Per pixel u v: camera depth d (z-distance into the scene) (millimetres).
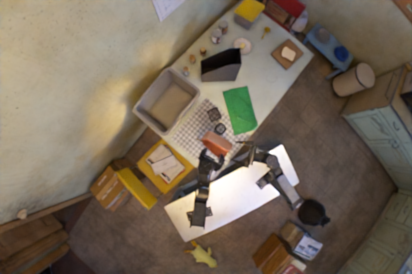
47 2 383
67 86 736
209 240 2108
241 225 2117
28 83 524
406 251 1298
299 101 2181
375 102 1559
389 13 1062
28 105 583
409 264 1198
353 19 1457
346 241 2100
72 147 1091
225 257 2098
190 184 2001
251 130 1410
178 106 1417
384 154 1872
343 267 2046
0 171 583
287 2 1469
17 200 797
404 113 1273
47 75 590
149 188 2134
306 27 2086
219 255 2099
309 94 2186
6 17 291
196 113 1417
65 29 524
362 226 2108
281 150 1397
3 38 325
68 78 710
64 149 1020
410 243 1317
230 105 1418
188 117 1416
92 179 1743
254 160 986
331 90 2190
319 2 1611
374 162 2149
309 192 2134
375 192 2130
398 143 1516
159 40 1124
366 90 1869
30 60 473
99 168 1731
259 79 1430
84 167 1425
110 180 1680
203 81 1412
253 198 1382
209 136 1031
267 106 1421
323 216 1722
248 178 1388
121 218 2116
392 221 1789
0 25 289
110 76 980
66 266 2071
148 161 1666
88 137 1201
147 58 1170
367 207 2121
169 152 1672
